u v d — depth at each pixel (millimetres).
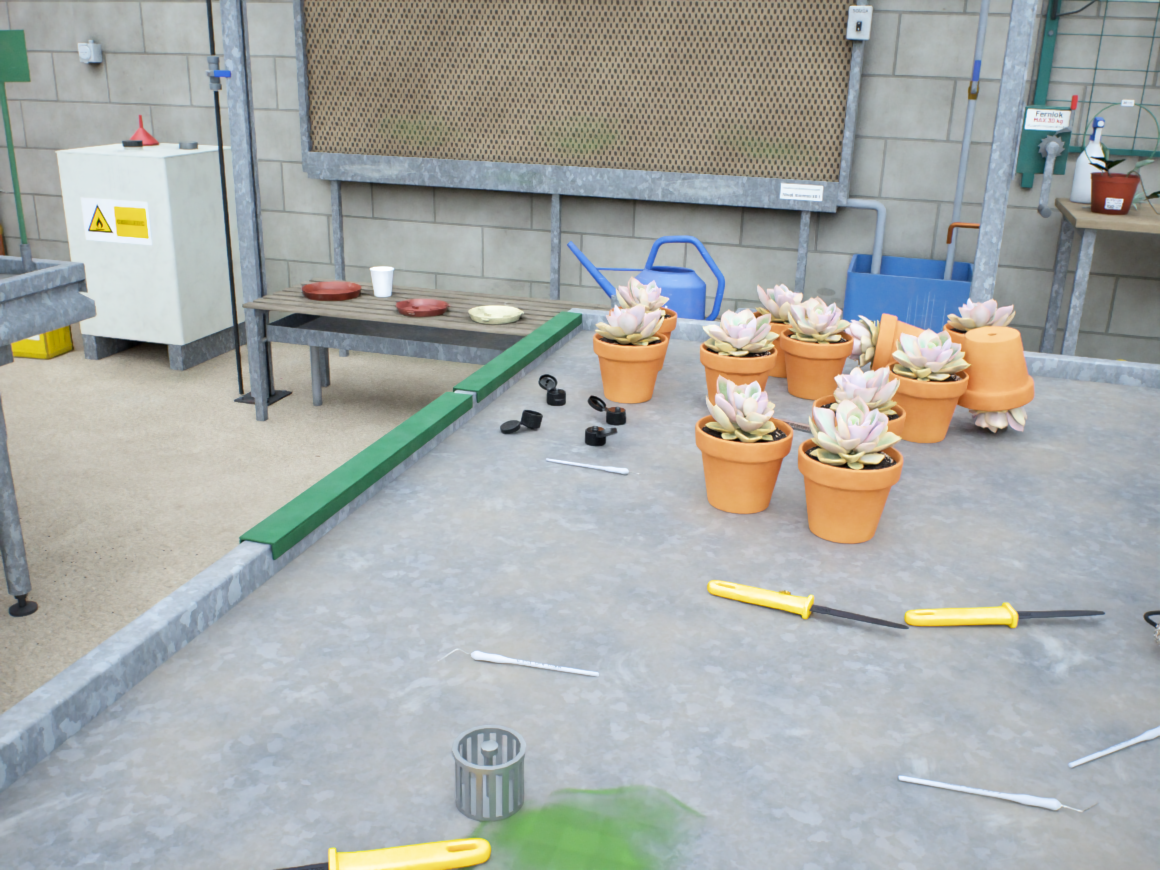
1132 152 3370
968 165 3556
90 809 714
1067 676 902
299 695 848
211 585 946
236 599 980
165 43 4258
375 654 908
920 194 3630
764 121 3606
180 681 861
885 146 3612
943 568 1089
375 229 4259
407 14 3833
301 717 820
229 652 904
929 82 3508
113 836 690
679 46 3605
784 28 3487
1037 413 1578
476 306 3511
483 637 939
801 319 1611
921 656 927
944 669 908
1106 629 979
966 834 714
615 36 3657
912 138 3579
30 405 3687
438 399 1448
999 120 2828
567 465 1331
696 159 3706
